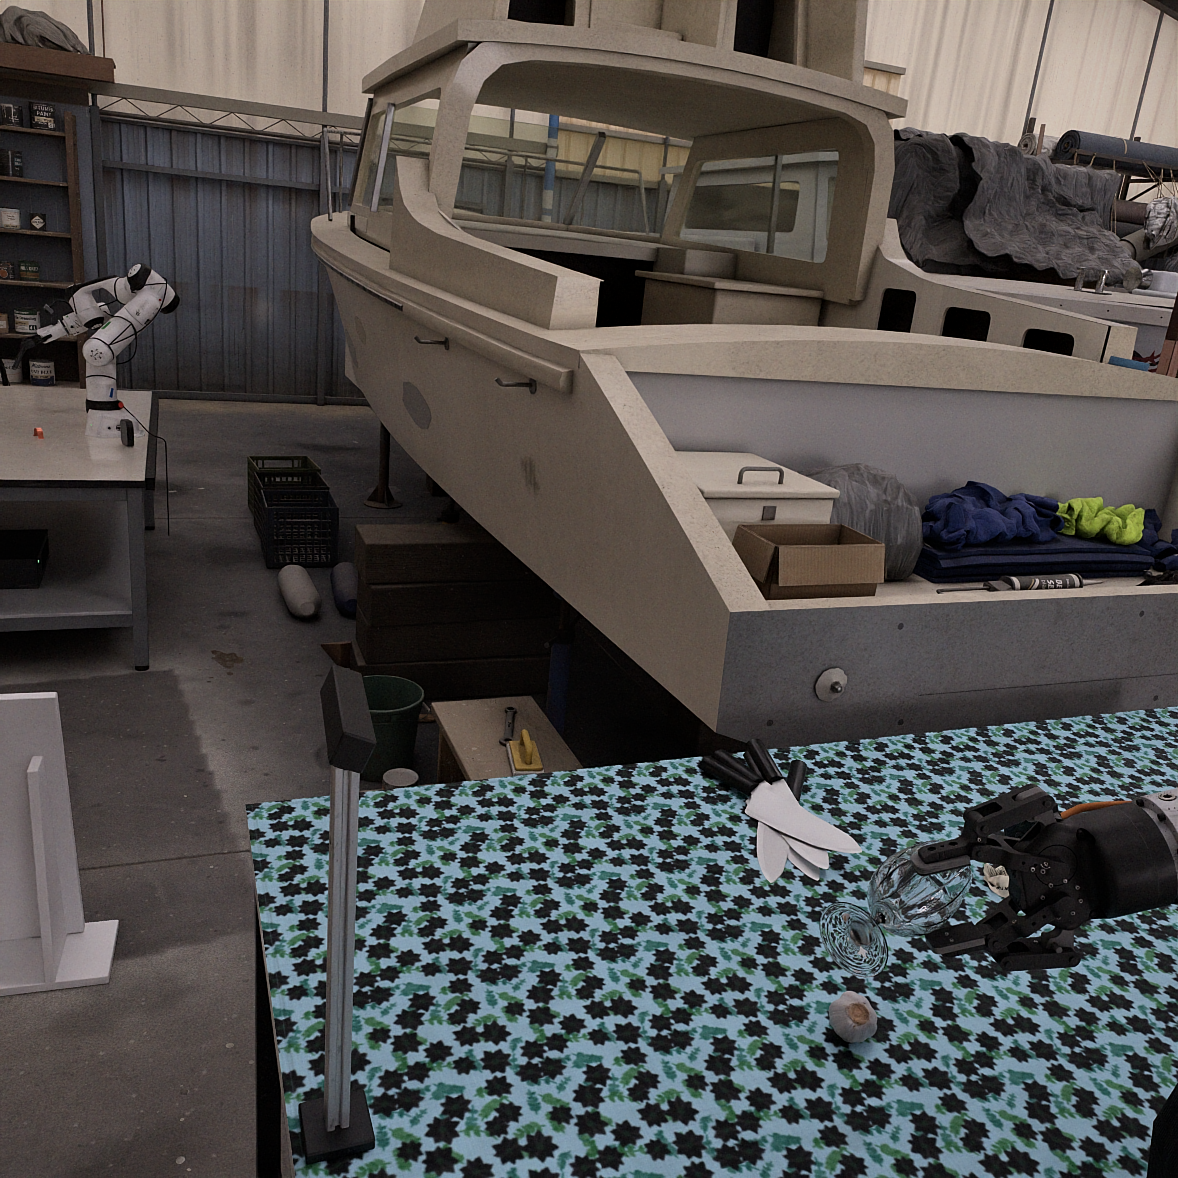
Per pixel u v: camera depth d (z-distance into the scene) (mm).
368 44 8686
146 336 8780
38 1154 1805
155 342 8795
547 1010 1088
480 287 2947
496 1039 1042
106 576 3924
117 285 4124
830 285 4662
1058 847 729
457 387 3074
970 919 1318
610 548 2235
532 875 1317
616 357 2307
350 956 851
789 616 1857
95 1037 2068
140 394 5032
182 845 2718
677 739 3573
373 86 4880
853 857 1431
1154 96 11719
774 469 2150
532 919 1231
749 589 1862
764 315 4698
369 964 1129
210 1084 1985
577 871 1335
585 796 1519
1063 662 2157
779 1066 1044
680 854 1396
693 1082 1012
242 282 8910
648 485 2046
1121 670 2232
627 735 3588
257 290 8973
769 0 4601
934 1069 1061
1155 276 5179
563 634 2931
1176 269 10610
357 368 4942
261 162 8657
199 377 9038
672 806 1516
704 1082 1014
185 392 8955
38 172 7906
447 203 3728
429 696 3702
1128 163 10778
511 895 1273
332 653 3947
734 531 2111
